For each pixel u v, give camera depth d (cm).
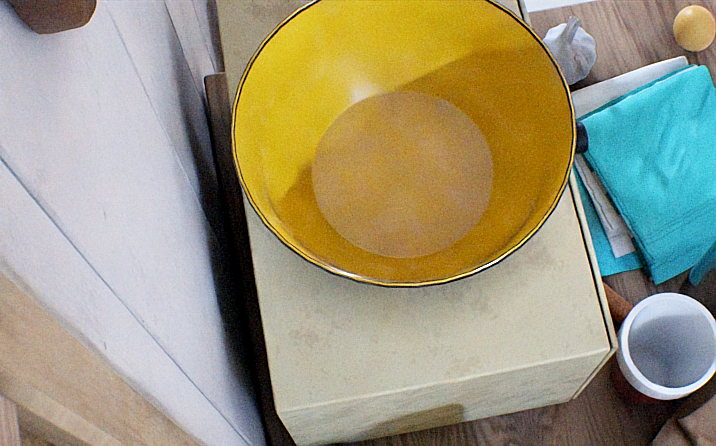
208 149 98.0
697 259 94.4
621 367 82.1
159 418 32.2
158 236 55.7
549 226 76.0
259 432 88.7
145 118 59.8
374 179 77.4
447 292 74.6
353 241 75.8
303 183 76.7
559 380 80.1
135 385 40.9
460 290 74.6
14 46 32.3
